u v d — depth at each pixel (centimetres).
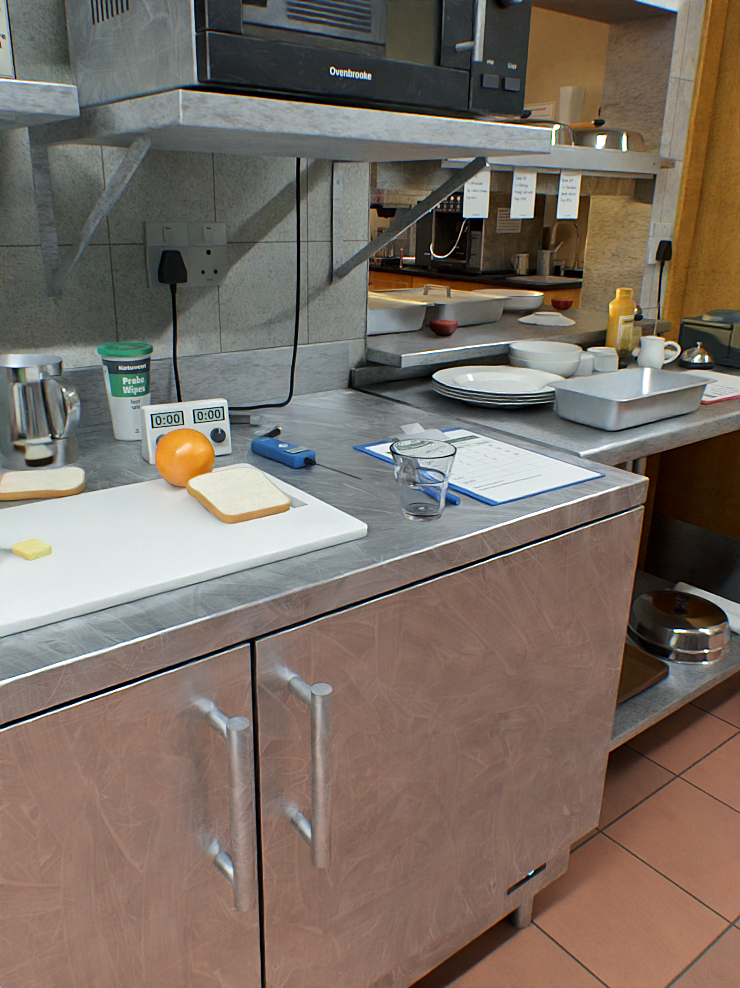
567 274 473.0
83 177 129.3
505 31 110.5
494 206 444.7
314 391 167.4
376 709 95.1
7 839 69.8
